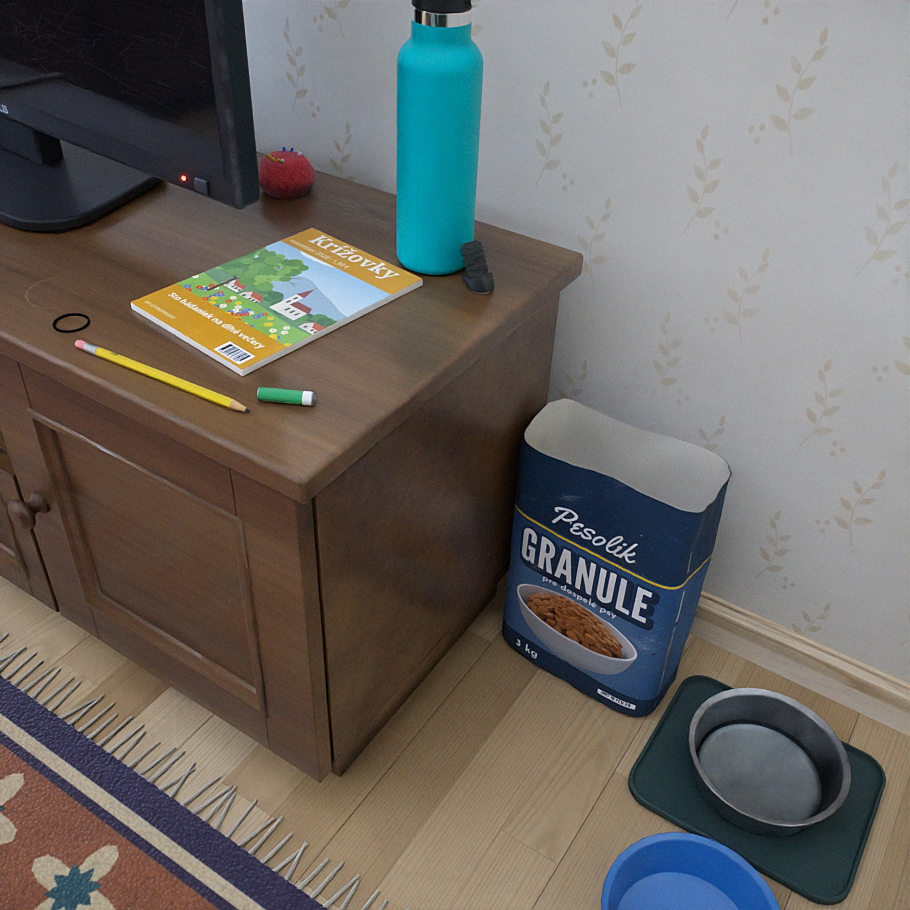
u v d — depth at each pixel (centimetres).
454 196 84.2
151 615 96.5
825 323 92.4
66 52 88.0
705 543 97.7
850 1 77.3
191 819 98.8
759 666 118.2
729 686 114.1
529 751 107.4
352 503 77.0
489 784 104.0
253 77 116.5
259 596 80.4
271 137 119.9
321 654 82.8
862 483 99.0
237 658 90.6
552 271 91.0
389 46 103.5
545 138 98.8
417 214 85.3
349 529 78.2
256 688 90.3
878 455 96.4
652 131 92.1
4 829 97.2
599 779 105.0
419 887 94.8
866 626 108.0
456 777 104.5
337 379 75.5
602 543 98.9
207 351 77.2
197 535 82.6
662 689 109.7
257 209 99.3
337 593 80.6
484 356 88.0
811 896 94.5
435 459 87.3
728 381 101.6
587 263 103.8
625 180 96.3
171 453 76.3
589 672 110.6
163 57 80.4
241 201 84.3
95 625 104.1
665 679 108.6
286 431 70.0
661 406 108.1
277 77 114.4
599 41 90.4
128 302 83.5
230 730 108.1
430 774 104.7
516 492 105.2
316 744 89.0
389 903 93.4
